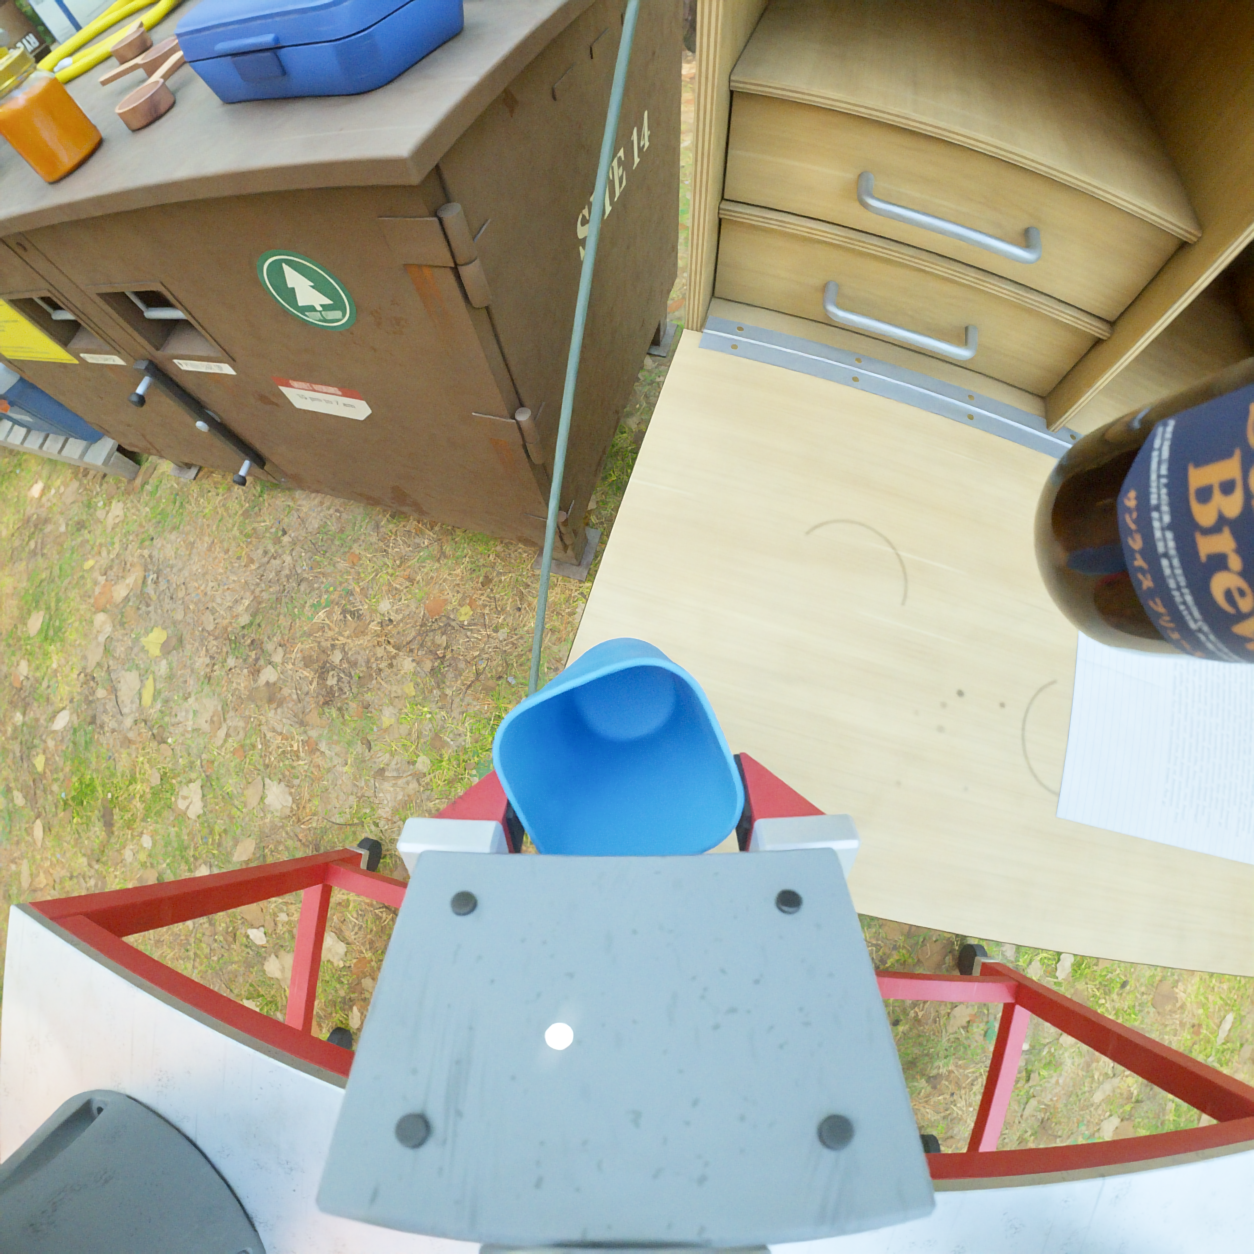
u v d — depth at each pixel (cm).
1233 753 28.3
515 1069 8.5
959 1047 83.3
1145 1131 73.5
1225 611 6.9
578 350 22.1
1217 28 14.9
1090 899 27.1
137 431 91.2
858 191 24.8
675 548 33.6
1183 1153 23.8
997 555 32.7
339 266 37.9
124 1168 21.5
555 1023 9.3
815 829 14.2
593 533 110.4
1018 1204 23.2
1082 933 26.6
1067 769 29.1
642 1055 8.7
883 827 29.1
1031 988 65.1
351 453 75.9
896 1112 7.4
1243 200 15.6
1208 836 27.2
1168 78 19.5
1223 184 16.7
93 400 79.7
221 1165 25.6
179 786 101.7
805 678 31.4
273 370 56.8
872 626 31.9
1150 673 30.2
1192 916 26.0
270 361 54.9
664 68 58.5
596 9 37.1
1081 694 30.1
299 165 25.8
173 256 38.5
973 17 24.6
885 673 31.2
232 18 21.8
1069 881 27.5
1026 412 35.2
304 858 75.4
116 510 120.5
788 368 36.5
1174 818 27.7
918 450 34.7
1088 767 29.0
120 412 82.7
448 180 31.1
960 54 22.7
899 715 30.6
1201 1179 21.7
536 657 30.3
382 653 106.9
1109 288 24.9
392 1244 24.4
